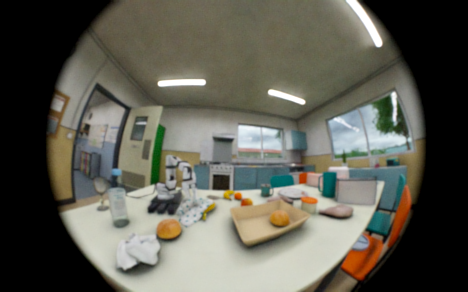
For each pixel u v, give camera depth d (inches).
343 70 33.93
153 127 58.33
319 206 14.16
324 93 64.35
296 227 9.19
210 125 107.01
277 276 3.23
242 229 10.85
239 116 115.15
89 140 42.66
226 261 5.40
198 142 101.03
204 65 53.57
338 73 38.51
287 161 113.79
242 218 13.66
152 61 40.25
